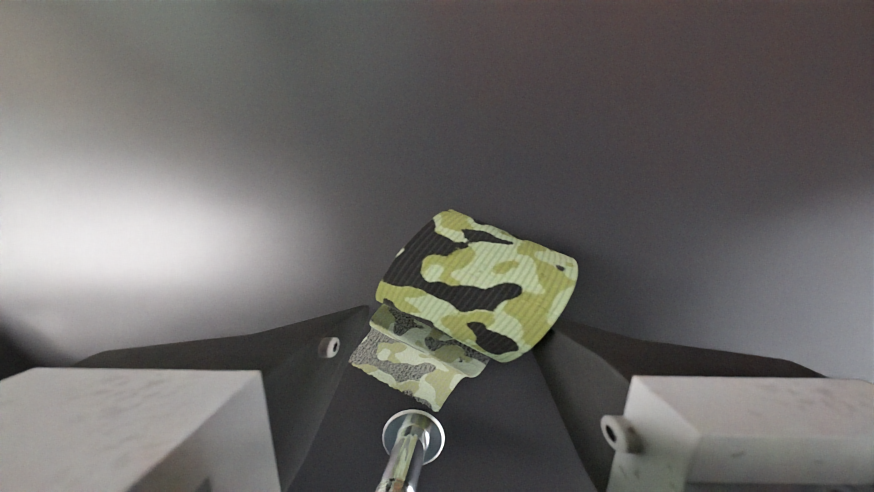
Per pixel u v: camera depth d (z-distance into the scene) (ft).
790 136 0.436
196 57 0.598
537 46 0.529
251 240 0.462
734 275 0.386
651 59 0.499
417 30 0.567
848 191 0.405
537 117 0.484
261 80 0.563
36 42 0.657
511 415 0.360
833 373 0.344
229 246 0.463
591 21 0.536
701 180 0.428
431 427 0.328
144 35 0.632
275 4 0.625
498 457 0.348
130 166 0.528
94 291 0.460
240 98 0.554
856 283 0.370
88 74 0.610
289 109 0.535
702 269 0.391
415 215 0.451
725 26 0.506
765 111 0.452
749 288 0.379
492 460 0.348
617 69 0.499
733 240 0.399
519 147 0.471
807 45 0.481
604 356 0.167
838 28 0.485
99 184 0.522
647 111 0.470
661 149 0.448
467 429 0.360
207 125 0.541
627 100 0.479
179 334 0.427
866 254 0.379
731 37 0.499
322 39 0.582
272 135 0.521
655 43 0.509
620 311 0.385
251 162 0.507
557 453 0.344
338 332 0.241
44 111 0.589
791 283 0.377
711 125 0.453
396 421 0.333
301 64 0.566
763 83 0.467
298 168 0.495
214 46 0.603
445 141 0.486
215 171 0.508
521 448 0.349
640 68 0.496
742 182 0.422
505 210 0.441
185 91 0.572
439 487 0.344
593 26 0.532
